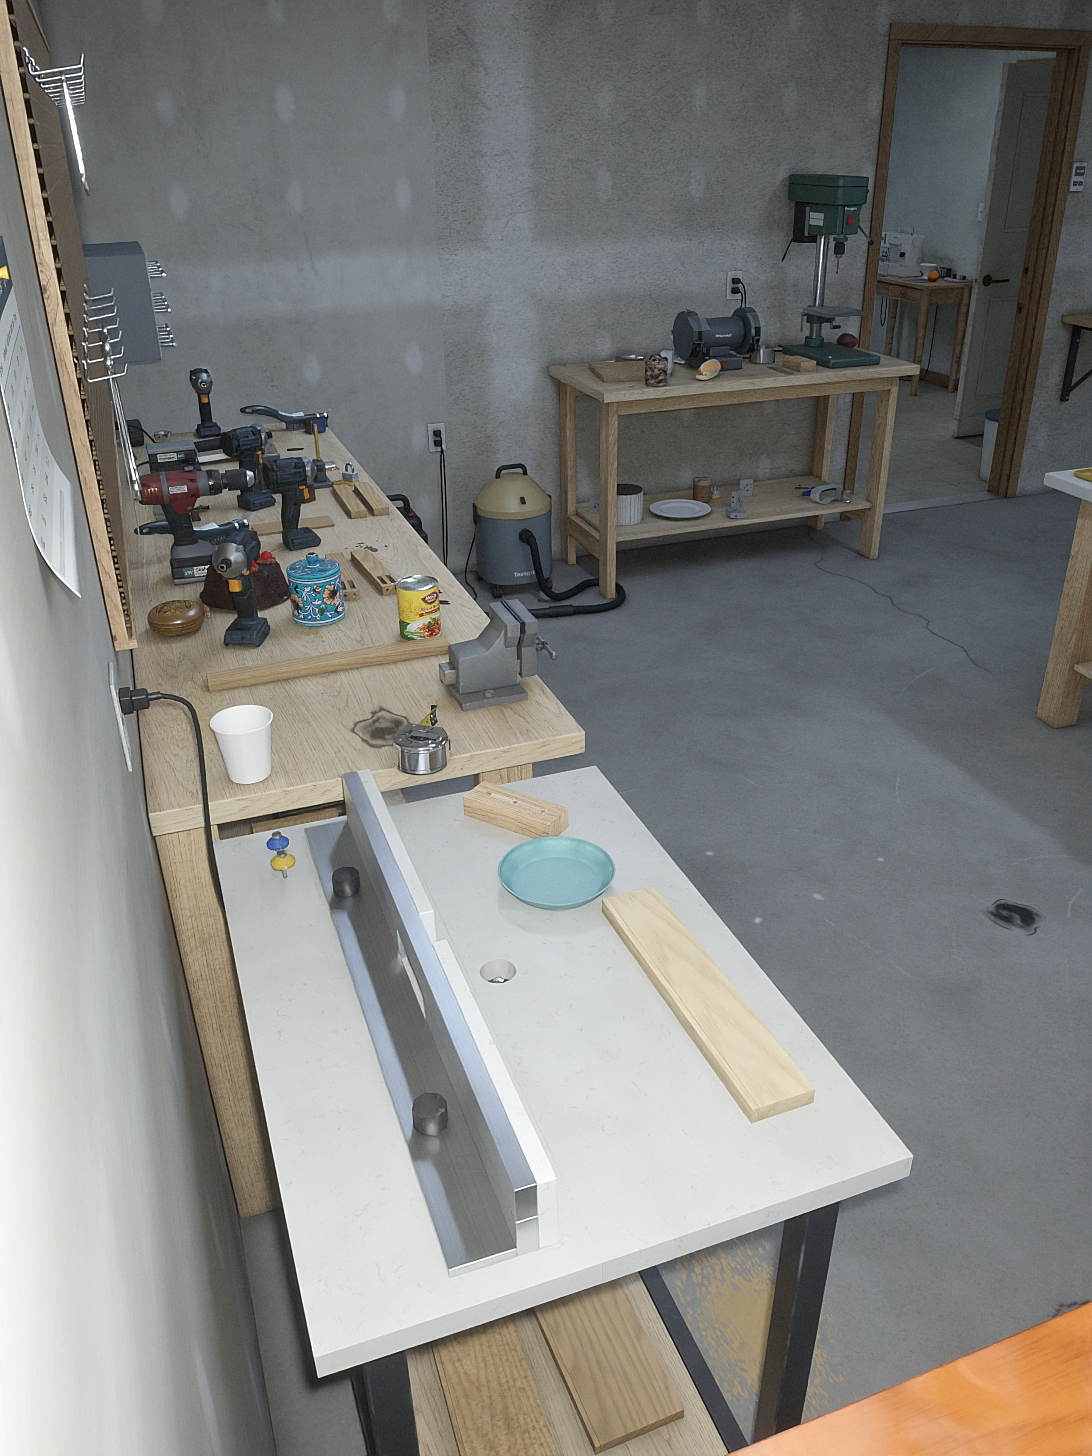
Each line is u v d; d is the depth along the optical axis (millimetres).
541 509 4519
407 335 4404
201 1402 767
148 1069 875
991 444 5964
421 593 2002
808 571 4879
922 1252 1934
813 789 3294
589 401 4784
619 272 4580
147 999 992
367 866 1427
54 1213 405
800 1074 1108
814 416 5192
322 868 1444
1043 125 6151
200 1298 926
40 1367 336
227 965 1764
